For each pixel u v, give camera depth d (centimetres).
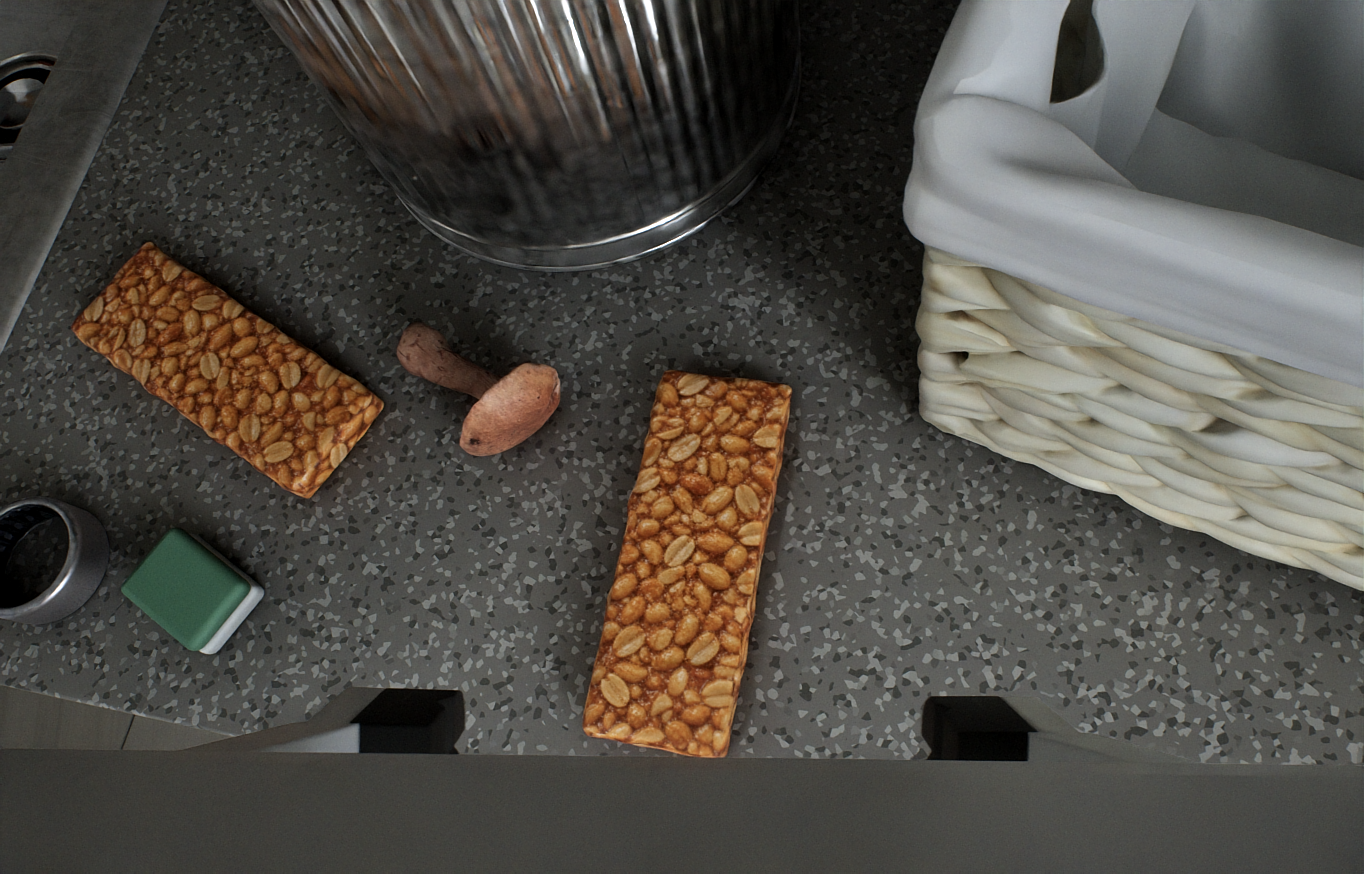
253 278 36.9
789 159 35.8
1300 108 29.2
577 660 30.4
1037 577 29.6
